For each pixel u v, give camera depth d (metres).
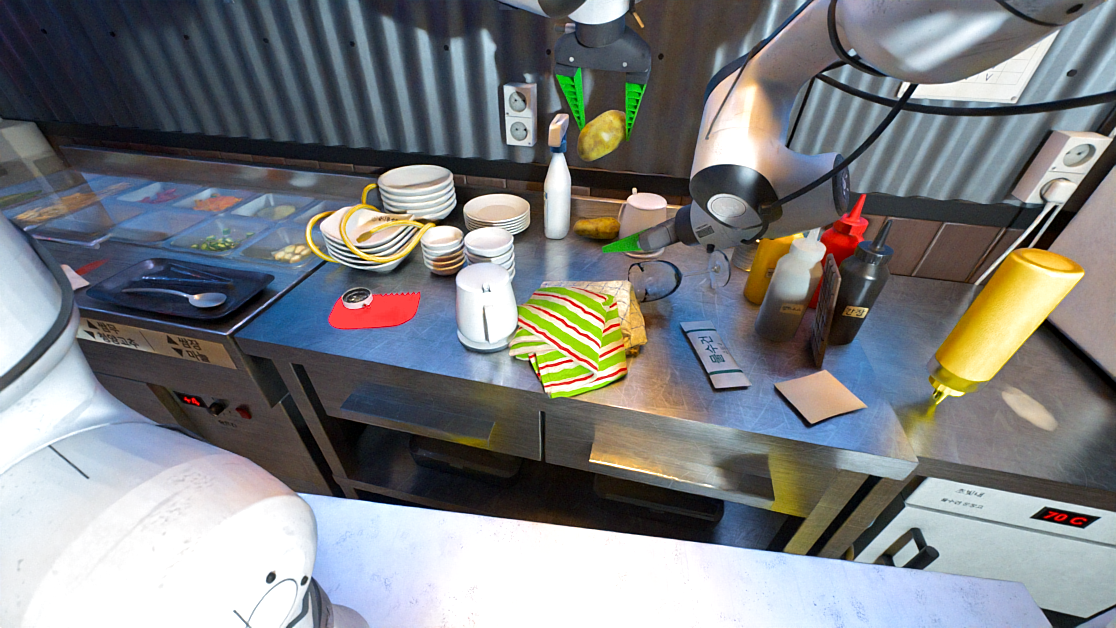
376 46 0.973
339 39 0.985
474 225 0.966
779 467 0.600
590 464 0.642
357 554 0.537
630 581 0.515
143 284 0.806
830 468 0.578
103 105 1.246
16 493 0.191
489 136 1.025
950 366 0.614
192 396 0.903
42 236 0.892
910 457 0.532
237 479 0.216
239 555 0.190
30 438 0.210
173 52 1.085
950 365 0.613
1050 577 0.820
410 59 0.969
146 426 0.245
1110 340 0.700
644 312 0.762
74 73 1.190
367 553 0.538
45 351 0.167
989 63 0.266
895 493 0.682
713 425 0.570
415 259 0.900
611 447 0.657
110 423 0.235
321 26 0.964
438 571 0.522
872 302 0.645
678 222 0.629
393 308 0.762
